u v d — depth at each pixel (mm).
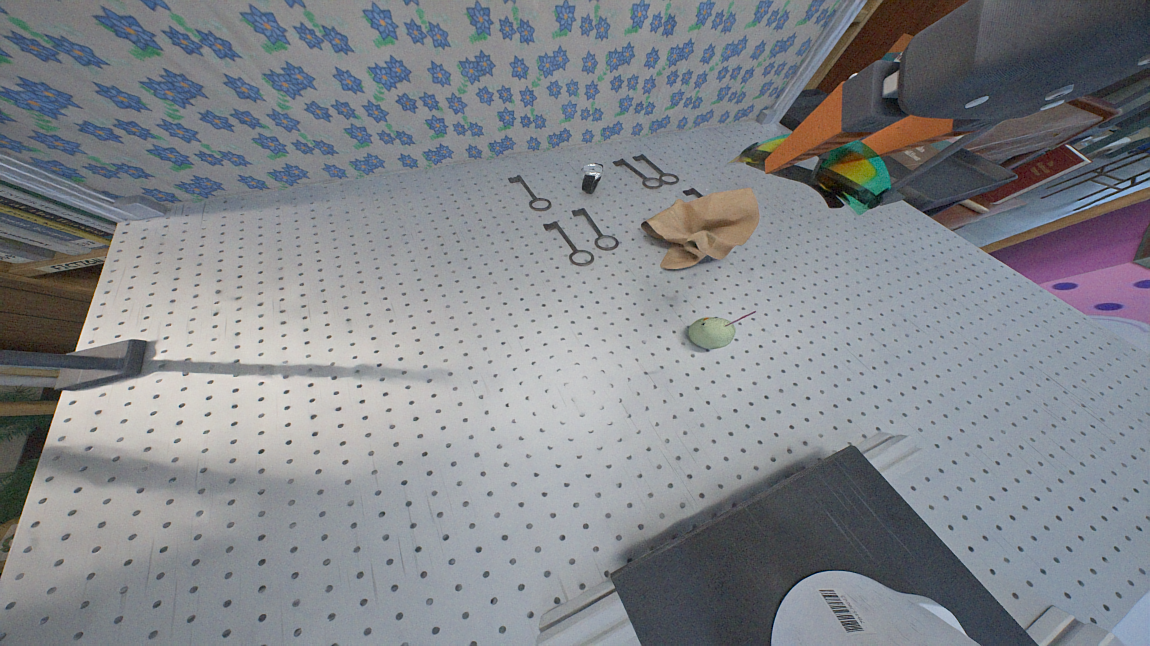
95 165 329
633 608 193
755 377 321
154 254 354
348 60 319
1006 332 377
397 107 377
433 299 346
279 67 306
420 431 271
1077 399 333
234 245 369
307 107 345
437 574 221
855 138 143
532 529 238
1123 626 233
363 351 308
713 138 585
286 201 415
